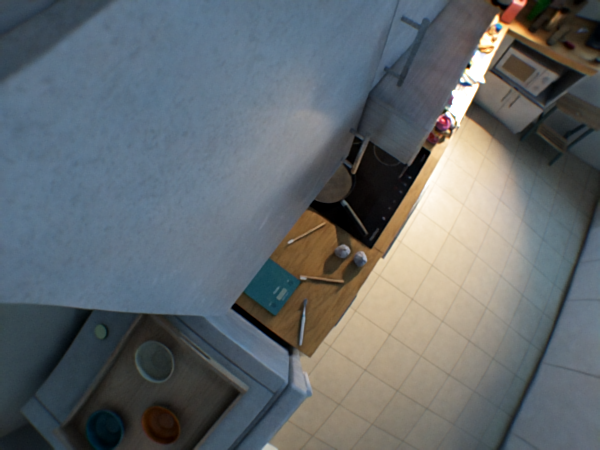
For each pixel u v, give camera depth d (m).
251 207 0.387
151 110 0.143
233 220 0.360
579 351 1.663
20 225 0.105
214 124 0.204
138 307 0.267
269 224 0.523
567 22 1.767
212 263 0.387
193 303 0.417
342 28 0.265
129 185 0.164
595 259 1.964
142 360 0.629
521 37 1.752
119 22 0.092
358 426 1.868
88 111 0.107
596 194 2.387
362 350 2.019
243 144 0.262
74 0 0.085
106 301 0.209
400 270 2.169
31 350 0.590
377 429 1.859
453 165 2.408
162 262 0.262
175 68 0.137
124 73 0.111
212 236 0.332
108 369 0.626
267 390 0.645
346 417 1.888
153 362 0.643
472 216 2.289
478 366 1.970
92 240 0.159
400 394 1.930
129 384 0.629
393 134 0.609
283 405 0.639
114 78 0.108
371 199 1.341
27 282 0.124
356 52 0.345
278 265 1.241
